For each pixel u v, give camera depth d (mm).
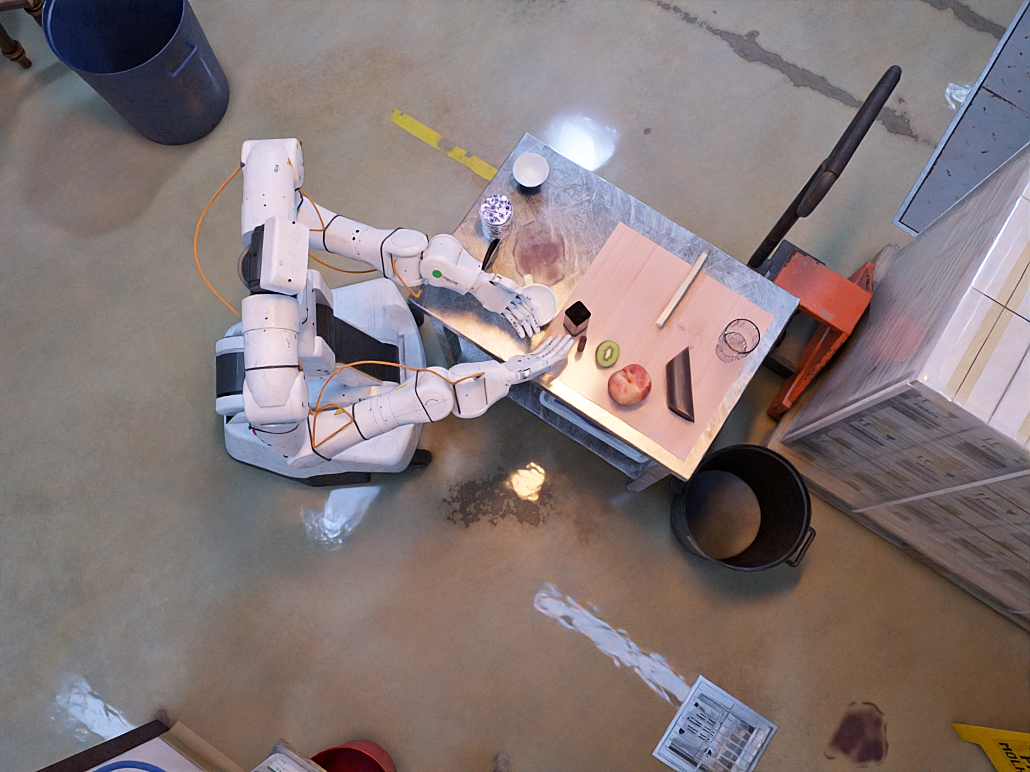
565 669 2651
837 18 3078
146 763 2171
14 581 2725
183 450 2801
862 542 2714
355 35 3090
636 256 2016
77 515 2764
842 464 2470
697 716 2813
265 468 2692
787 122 3000
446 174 2978
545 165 2008
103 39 2835
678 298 1968
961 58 3041
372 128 3017
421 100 3035
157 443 2807
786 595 2685
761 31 3072
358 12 3108
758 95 3022
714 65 3047
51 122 3040
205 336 2876
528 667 2654
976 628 2657
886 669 2637
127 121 3036
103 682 2661
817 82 3029
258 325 1535
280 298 1554
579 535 2731
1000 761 2475
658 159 2979
